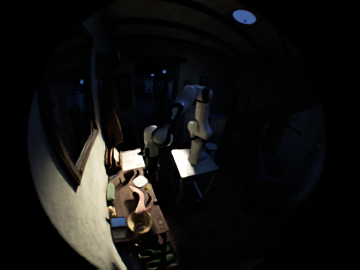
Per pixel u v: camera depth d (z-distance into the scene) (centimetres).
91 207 32.2
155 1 33.0
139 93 1234.9
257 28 43.8
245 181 165.0
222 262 50.5
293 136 105.1
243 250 57.3
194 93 57.6
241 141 302.8
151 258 60.1
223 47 144.1
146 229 43.3
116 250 28.1
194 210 124.5
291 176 106.8
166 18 68.4
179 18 68.4
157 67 467.8
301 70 48.0
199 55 196.8
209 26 79.4
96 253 13.4
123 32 87.1
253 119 188.4
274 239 41.9
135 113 208.6
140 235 40.0
